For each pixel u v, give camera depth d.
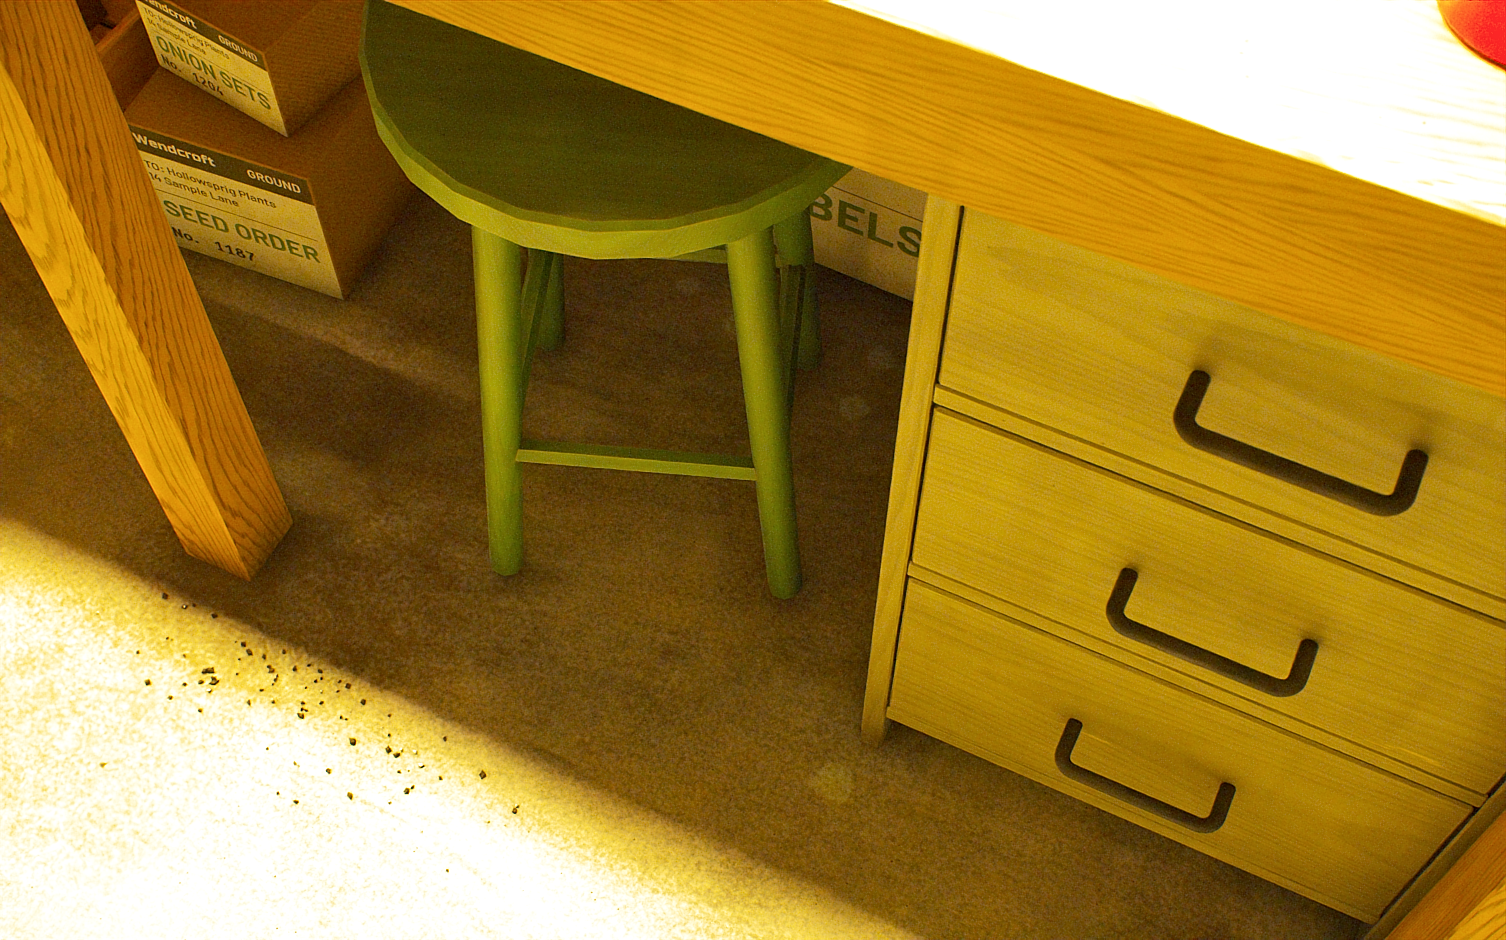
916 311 0.874
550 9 0.724
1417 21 0.589
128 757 1.300
